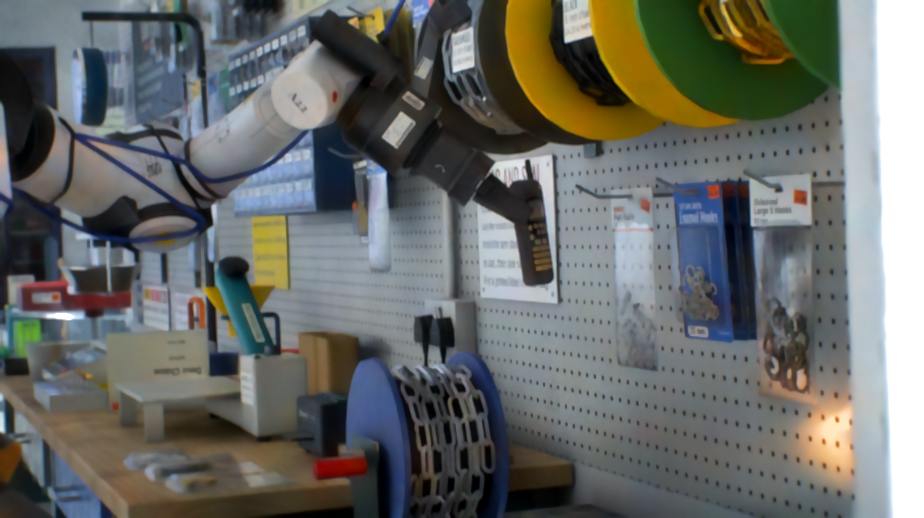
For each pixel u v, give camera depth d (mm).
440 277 2736
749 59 1437
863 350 514
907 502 508
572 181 2213
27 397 3453
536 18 1715
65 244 9331
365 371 1918
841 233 1611
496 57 1798
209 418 2935
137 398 2648
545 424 2338
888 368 505
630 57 1523
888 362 505
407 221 2888
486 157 1642
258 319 2755
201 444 2579
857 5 509
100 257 9401
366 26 2718
